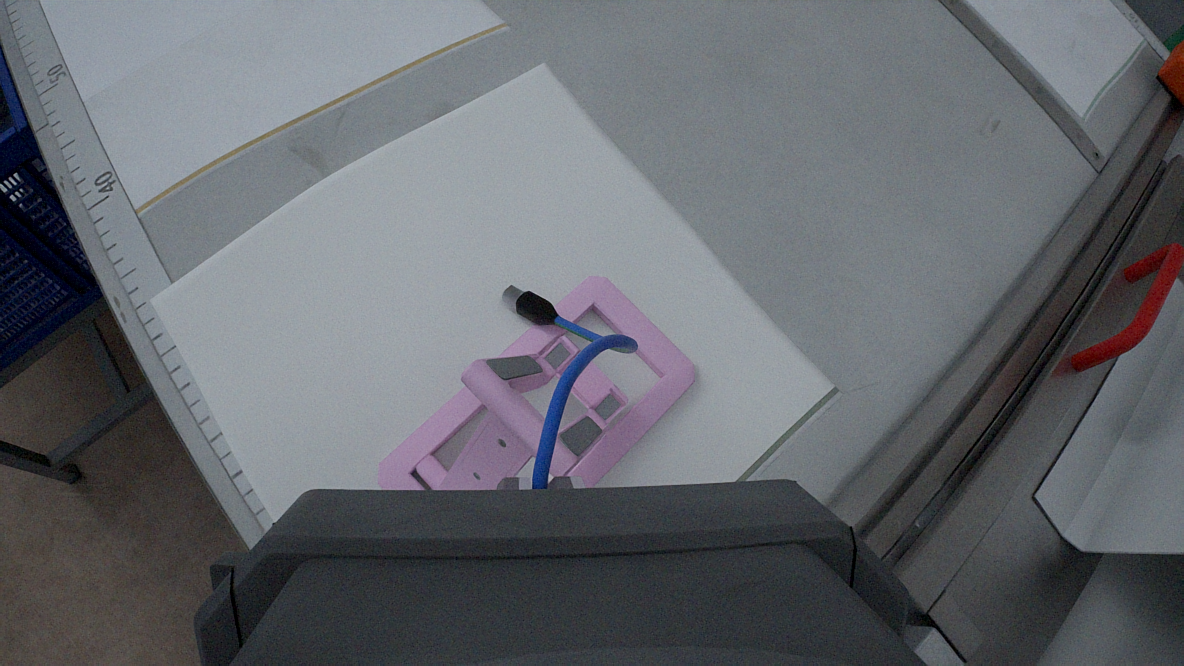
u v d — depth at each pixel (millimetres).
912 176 406
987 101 449
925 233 392
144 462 1022
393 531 98
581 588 87
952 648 280
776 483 121
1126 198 432
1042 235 414
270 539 93
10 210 522
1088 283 394
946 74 449
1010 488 311
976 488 308
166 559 979
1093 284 394
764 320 348
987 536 319
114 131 321
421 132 351
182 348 290
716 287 350
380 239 326
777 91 408
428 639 73
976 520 302
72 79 327
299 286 311
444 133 353
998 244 402
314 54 359
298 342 302
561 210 349
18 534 931
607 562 95
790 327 352
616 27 403
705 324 341
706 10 422
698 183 372
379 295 317
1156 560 347
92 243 300
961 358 359
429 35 376
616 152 367
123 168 316
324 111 347
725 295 349
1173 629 333
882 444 339
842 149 402
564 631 76
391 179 338
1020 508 328
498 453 239
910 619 298
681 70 399
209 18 356
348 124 347
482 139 355
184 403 284
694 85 397
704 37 413
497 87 371
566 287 335
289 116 343
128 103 329
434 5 385
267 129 338
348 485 285
